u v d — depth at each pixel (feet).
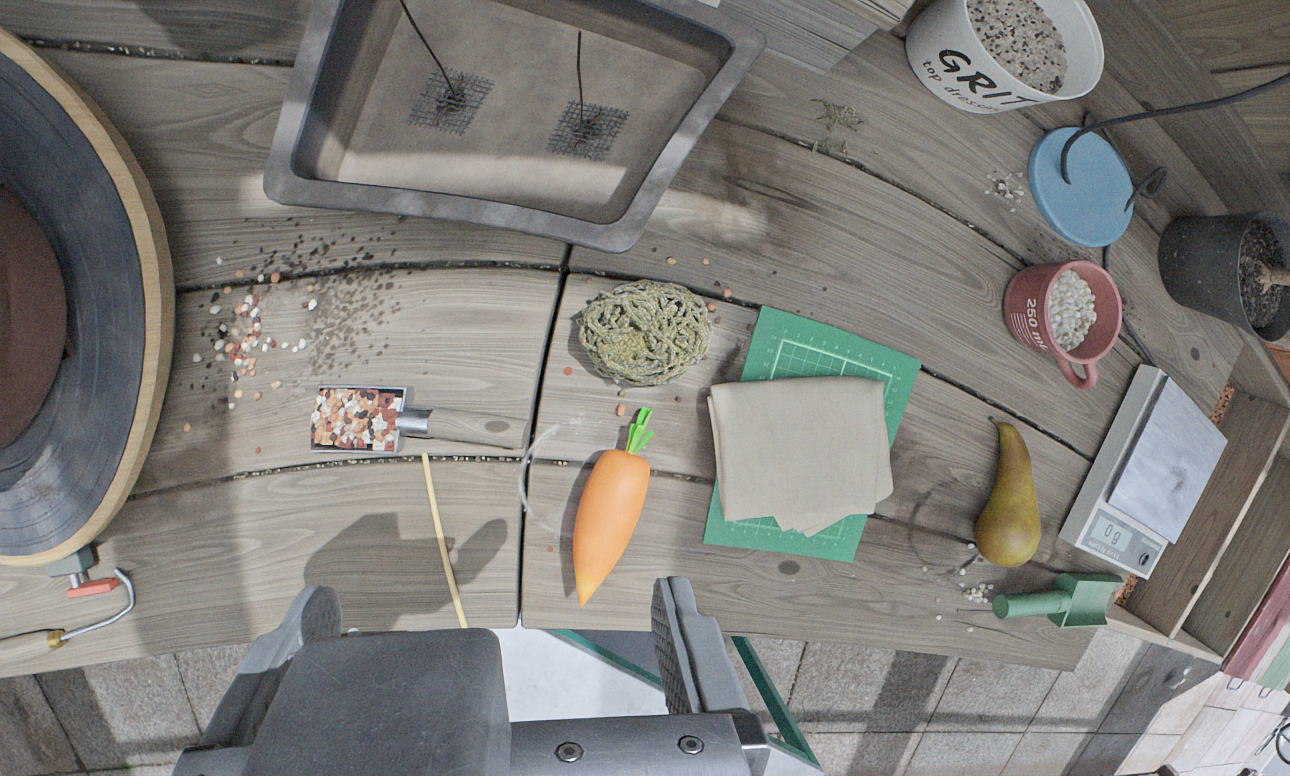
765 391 0.938
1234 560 3.260
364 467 0.653
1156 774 11.488
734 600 1.348
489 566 0.964
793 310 0.883
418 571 0.871
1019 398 1.258
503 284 0.570
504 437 0.731
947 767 7.433
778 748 2.343
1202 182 0.783
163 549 0.376
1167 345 1.266
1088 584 1.925
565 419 0.841
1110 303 0.962
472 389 0.690
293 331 0.351
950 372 1.132
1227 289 0.875
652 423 0.940
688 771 0.270
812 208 0.712
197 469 0.356
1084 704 8.024
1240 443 2.258
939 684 6.173
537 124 0.319
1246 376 1.921
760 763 0.371
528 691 1.567
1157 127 0.621
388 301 0.451
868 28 0.284
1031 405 1.288
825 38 0.319
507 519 0.920
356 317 0.429
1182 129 0.582
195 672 1.829
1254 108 0.402
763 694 2.976
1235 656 3.420
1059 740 8.415
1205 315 1.206
